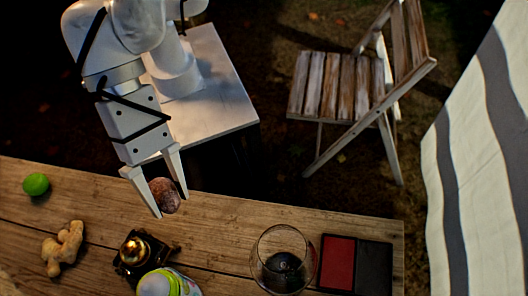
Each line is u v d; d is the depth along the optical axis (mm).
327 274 599
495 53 951
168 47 733
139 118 407
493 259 831
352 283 596
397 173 1394
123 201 718
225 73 883
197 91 850
